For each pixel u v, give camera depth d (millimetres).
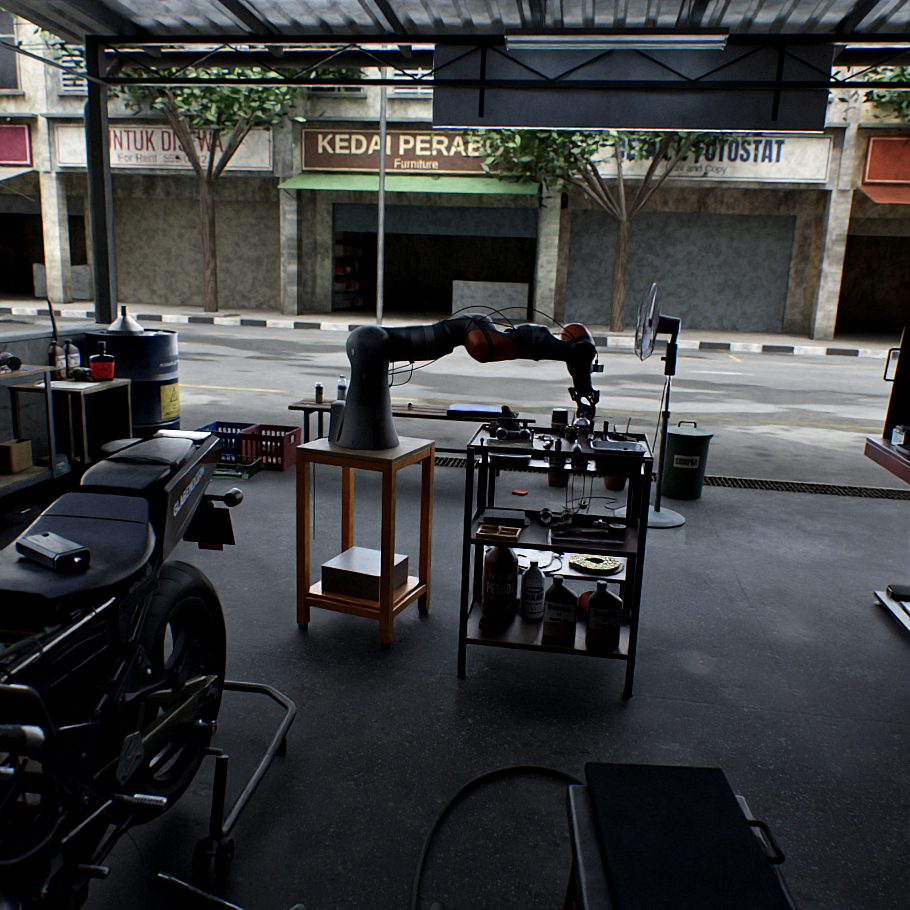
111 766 1619
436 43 5248
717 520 4875
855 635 3356
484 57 5261
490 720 2619
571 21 5184
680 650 3161
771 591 3795
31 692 1317
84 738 1477
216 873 1922
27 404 5063
